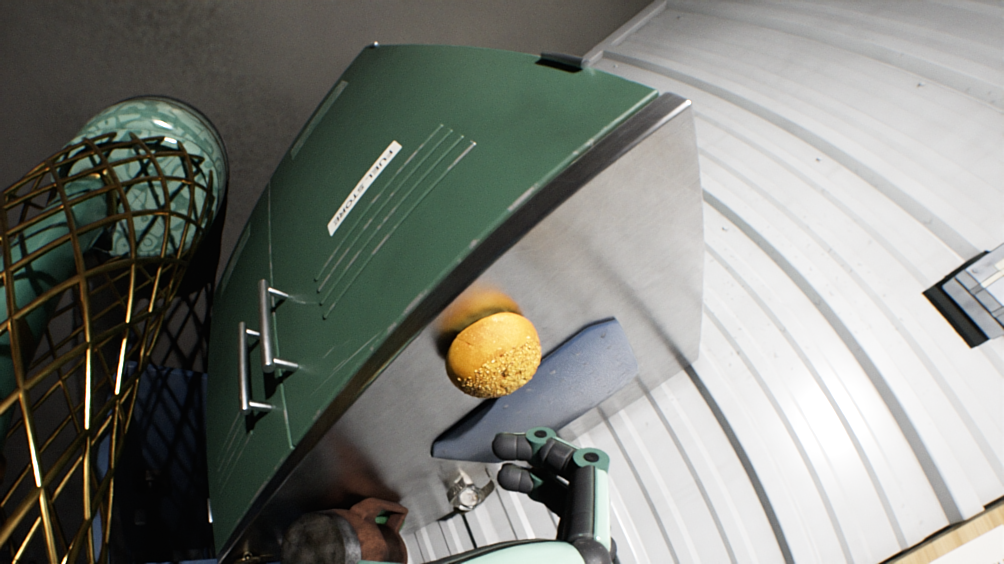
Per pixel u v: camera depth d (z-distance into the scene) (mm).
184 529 1969
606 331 258
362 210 261
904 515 184
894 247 168
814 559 272
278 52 374
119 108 277
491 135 167
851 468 251
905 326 177
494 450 133
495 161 165
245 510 410
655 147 107
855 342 233
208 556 2546
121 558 2494
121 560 2537
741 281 362
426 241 202
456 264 187
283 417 332
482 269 171
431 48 226
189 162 379
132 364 786
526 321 205
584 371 316
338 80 434
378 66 313
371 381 232
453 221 187
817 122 193
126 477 1223
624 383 383
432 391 270
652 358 353
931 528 155
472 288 181
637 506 492
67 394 330
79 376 860
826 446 281
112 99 299
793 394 319
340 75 469
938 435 149
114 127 289
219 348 626
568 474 113
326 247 307
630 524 495
